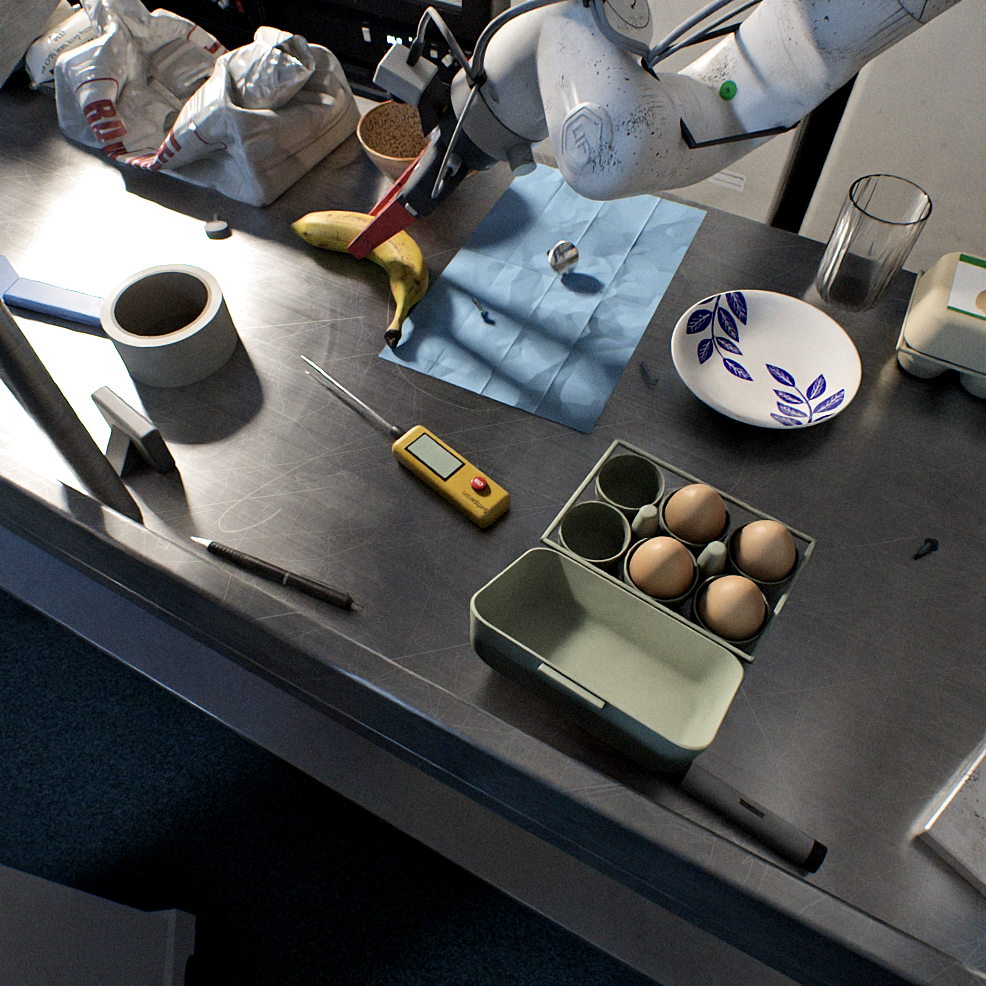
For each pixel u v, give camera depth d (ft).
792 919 1.188
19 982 2.487
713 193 6.518
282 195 2.624
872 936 1.165
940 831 1.476
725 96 1.730
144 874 4.155
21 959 2.516
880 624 1.763
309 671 1.522
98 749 4.521
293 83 2.446
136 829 4.281
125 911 3.321
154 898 4.091
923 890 1.464
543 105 1.691
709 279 2.385
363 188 2.640
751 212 6.477
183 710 4.647
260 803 4.356
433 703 1.369
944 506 1.934
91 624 4.238
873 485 1.970
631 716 1.365
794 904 1.191
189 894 4.102
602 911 3.467
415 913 4.052
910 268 6.293
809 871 1.465
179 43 2.767
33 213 2.587
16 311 2.332
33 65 2.810
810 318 2.175
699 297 2.343
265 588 1.822
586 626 1.715
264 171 2.509
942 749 1.608
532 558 1.720
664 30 5.727
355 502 1.951
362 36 7.202
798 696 1.674
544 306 2.321
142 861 4.191
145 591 1.738
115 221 2.558
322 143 2.668
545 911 3.469
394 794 3.749
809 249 2.460
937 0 1.225
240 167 2.573
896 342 2.239
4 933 2.443
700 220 2.535
